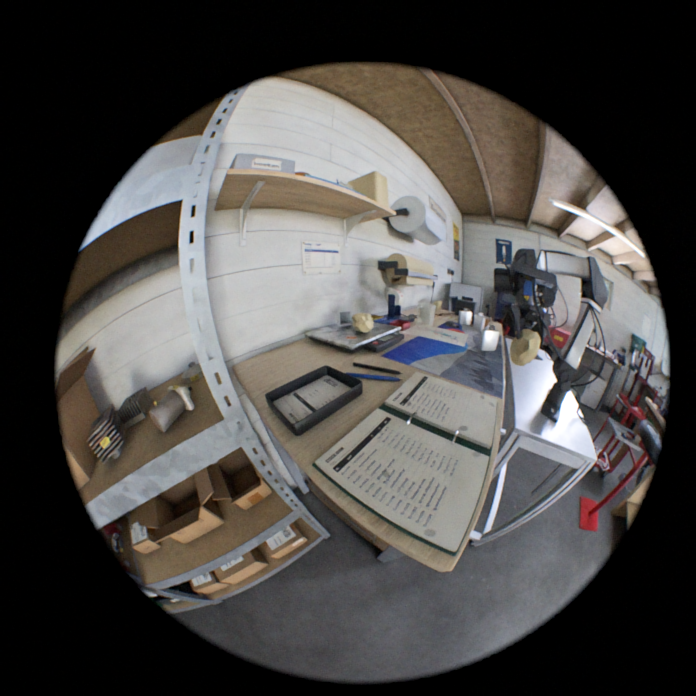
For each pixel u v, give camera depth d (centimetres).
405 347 60.8
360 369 47.4
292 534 55.4
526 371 53.1
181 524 16.7
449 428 26.4
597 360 109.7
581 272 14.7
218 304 42.4
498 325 105.0
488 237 188.3
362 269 85.7
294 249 55.3
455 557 10.2
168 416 17.6
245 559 35.8
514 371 53.4
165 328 29.8
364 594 39.5
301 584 41.8
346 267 77.6
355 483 19.2
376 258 90.5
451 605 24.9
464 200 147.5
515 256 27.5
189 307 14.1
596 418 92.0
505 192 86.9
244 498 37.7
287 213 45.9
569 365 25.5
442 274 176.9
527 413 33.4
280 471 83.5
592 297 14.4
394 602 34.0
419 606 29.4
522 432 29.3
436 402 32.6
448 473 19.3
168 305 28.5
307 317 71.8
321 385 39.4
